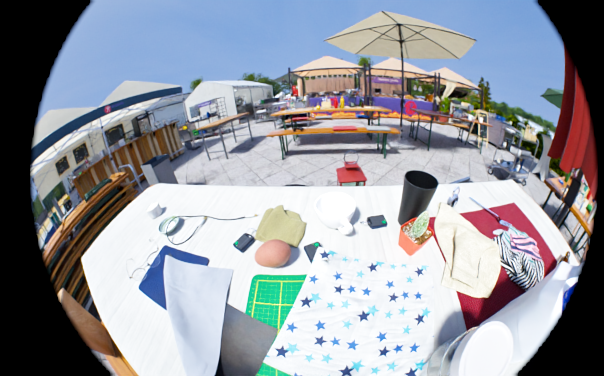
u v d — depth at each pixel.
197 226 0.392
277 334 0.172
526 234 0.169
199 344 0.119
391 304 0.199
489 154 2.468
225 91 6.710
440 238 0.293
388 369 0.096
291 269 0.293
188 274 0.252
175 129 3.776
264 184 2.102
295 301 0.228
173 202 0.519
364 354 0.130
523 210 0.245
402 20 1.396
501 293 0.108
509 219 0.251
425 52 2.362
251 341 0.154
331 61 5.733
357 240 0.346
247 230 0.372
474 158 2.321
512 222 0.235
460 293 0.167
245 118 9.962
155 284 0.202
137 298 0.146
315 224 0.404
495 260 0.166
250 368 0.108
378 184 1.886
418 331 0.139
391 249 0.308
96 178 1.210
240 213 0.457
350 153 2.809
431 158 2.427
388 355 0.119
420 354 0.101
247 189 0.563
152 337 0.086
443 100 4.956
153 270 0.234
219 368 0.094
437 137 3.572
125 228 0.345
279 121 5.065
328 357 0.134
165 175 1.660
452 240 0.273
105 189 0.656
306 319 0.197
